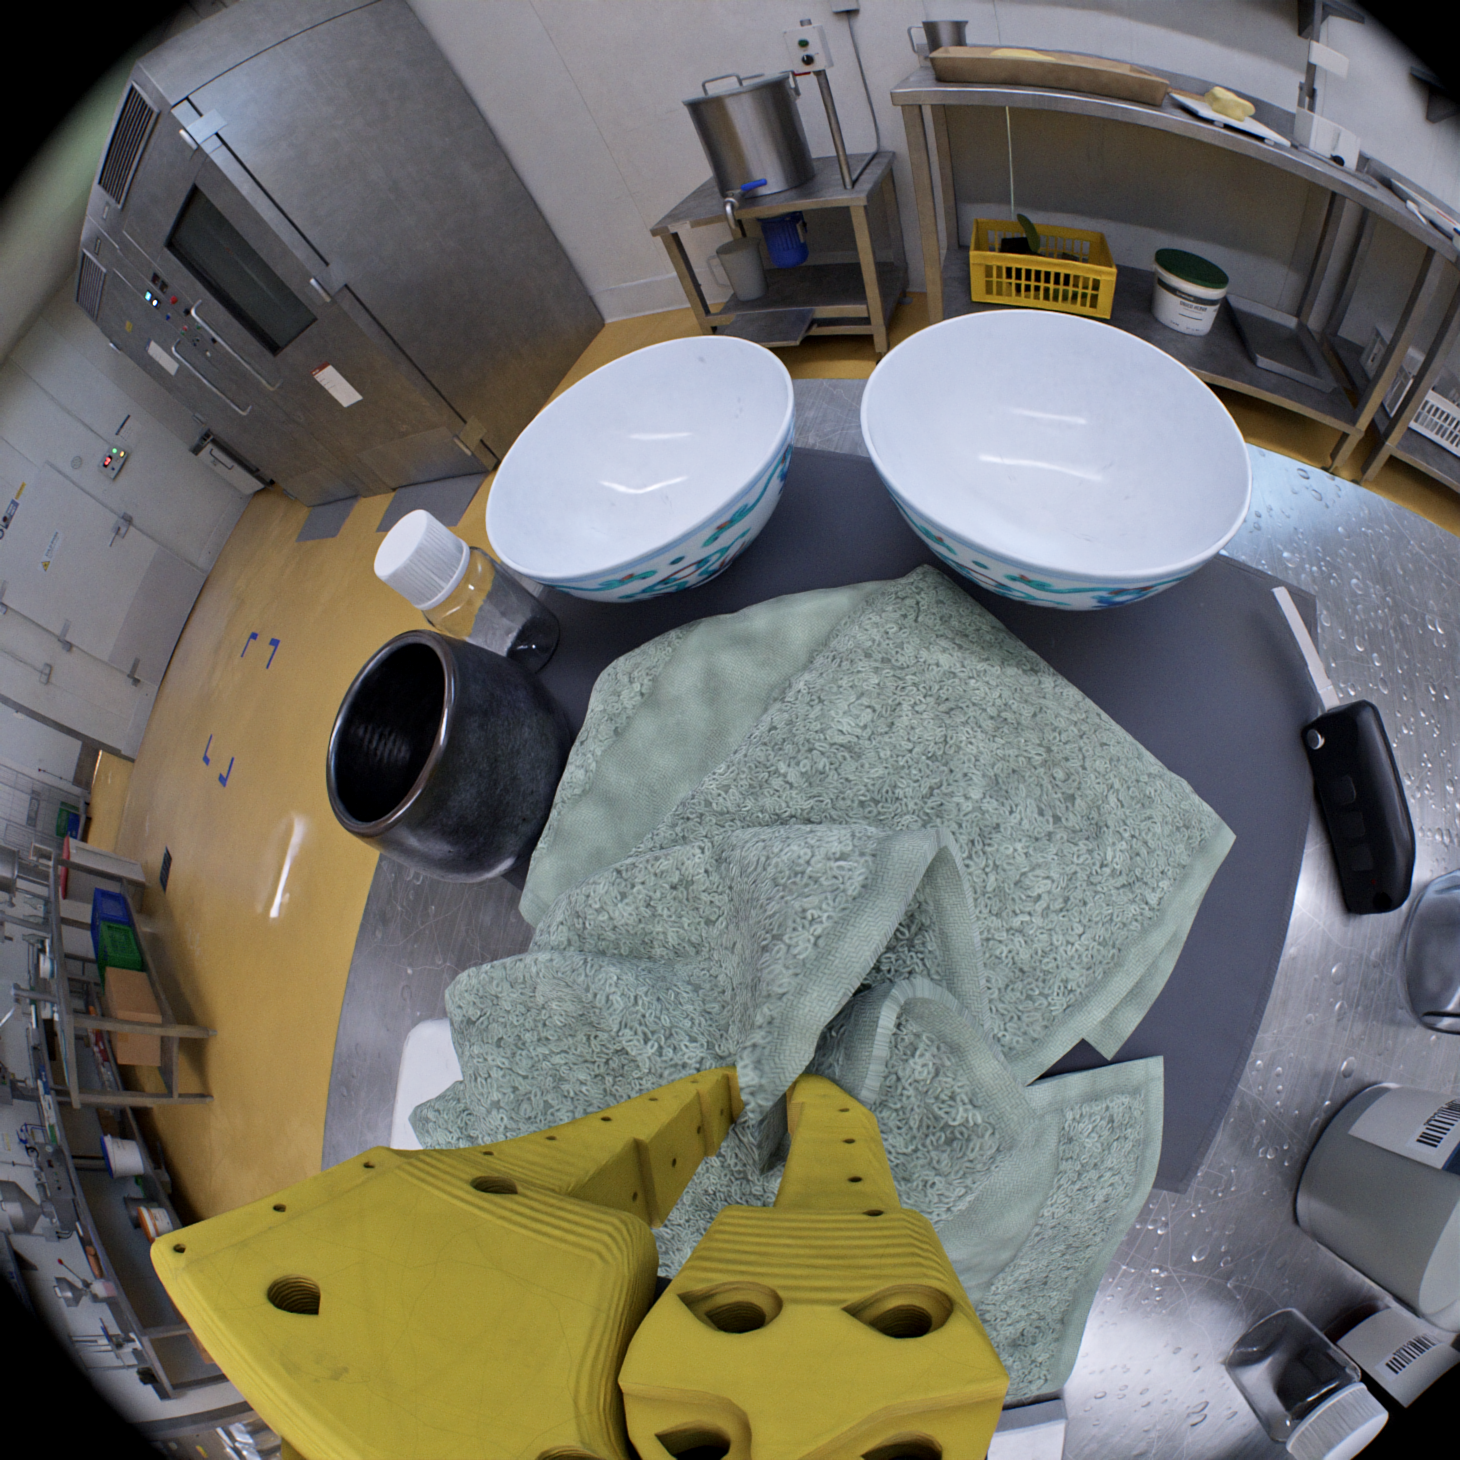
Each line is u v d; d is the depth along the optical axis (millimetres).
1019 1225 93
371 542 1996
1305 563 149
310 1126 1135
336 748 154
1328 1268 59
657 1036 107
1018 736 139
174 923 1745
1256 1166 93
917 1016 101
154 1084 1501
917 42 677
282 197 616
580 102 1007
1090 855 124
